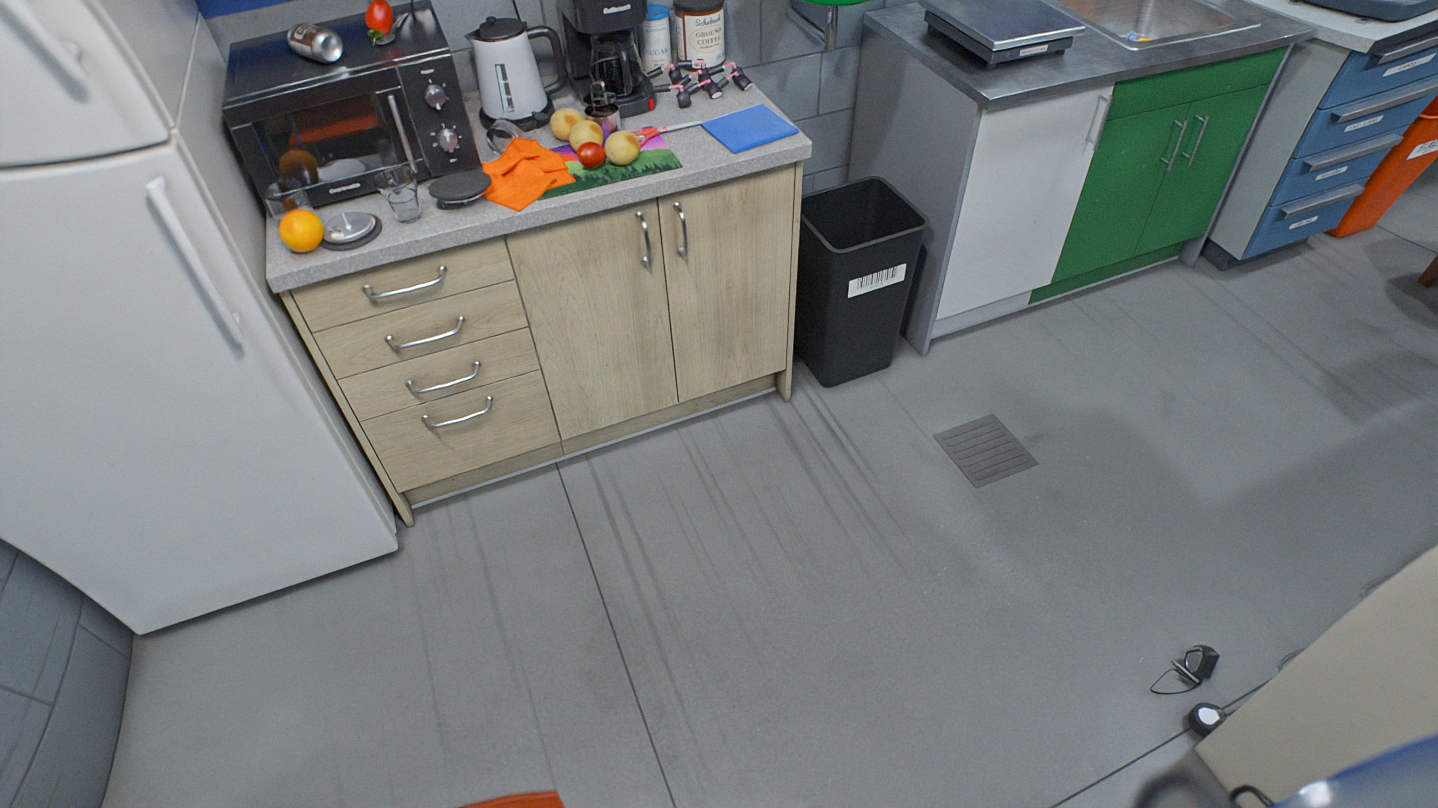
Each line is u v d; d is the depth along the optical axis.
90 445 1.530
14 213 1.218
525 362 1.972
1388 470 2.245
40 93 1.133
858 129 2.573
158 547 1.772
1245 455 2.303
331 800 1.702
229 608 2.039
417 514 2.240
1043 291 2.761
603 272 1.880
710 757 1.761
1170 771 0.406
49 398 1.433
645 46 2.034
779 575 2.072
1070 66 2.063
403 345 1.752
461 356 1.883
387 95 1.573
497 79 1.800
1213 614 1.956
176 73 1.365
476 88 2.047
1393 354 2.579
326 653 1.951
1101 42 2.172
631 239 1.848
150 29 1.303
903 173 2.402
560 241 1.777
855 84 2.497
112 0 1.192
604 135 1.846
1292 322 2.701
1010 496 2.229
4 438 1.455
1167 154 2.420
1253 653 1.877
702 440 2.401
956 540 2.134
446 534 2.191
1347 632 1.278
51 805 1.602
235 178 1.585
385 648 1.959
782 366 2.376
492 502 2.262
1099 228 2.536
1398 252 2.965
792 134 1.844
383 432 1.945
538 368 2.002
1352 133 2.507
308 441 1.750
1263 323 2.700
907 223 2.286
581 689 1.877
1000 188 2.228
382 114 1.595
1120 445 2.345
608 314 1.972
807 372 2.593
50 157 1.185
